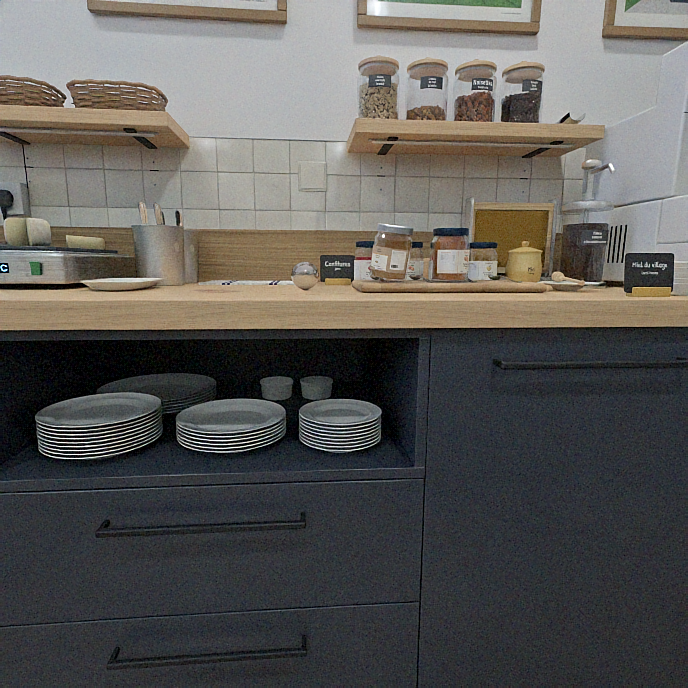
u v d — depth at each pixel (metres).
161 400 1.041
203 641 0.846
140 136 1.170
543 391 0.815
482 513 0.847
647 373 0.825
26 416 0.898
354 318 0.743
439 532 0.847
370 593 0.857
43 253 0.917
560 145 1.245
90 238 1.162
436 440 0.815
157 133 1.162
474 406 0.809
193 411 0.953
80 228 1.322
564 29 1.353
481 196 1.411
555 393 0.817
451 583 0.867
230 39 1.287
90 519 0.789
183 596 0.827
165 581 0.820
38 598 0.806
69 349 1.062
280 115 1.331
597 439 0.839
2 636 0.812
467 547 0.857
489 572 0.869
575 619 0.903
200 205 1.350
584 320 0.775
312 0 1.286
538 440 0.830
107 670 0.840
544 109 1.387
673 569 0.900
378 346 1.204
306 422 0.865
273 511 0.813
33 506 0.777
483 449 0.825
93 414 0.899
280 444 0.921
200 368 1.363
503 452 0.829
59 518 0.784
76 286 1.070
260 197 1.360
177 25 1.271
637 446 0.848
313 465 0.827
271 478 0.802
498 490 0.841
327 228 1.390
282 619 0.851
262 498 0.807
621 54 1.378
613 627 0.913
